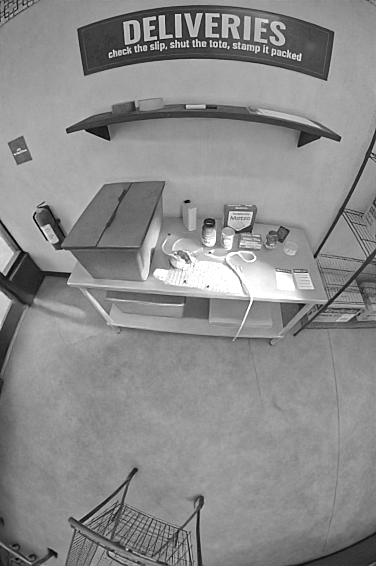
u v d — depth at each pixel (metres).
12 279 1.613
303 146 0.851
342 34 0.260
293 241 1.230
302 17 0.263
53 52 0.418
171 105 0.725
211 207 1.287
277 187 1.098
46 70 0.498
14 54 0.325
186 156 1.005
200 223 1.321
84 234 0.854
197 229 1.286
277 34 0.382
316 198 1.104
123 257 0.871
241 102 0.721
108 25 0.363
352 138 0.721
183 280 1.054
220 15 0.344
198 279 1.056
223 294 1.009
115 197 1.025
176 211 1.339
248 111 0.639
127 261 0.896
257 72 0.577
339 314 1.456
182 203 1.185
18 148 0.869
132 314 1.631
